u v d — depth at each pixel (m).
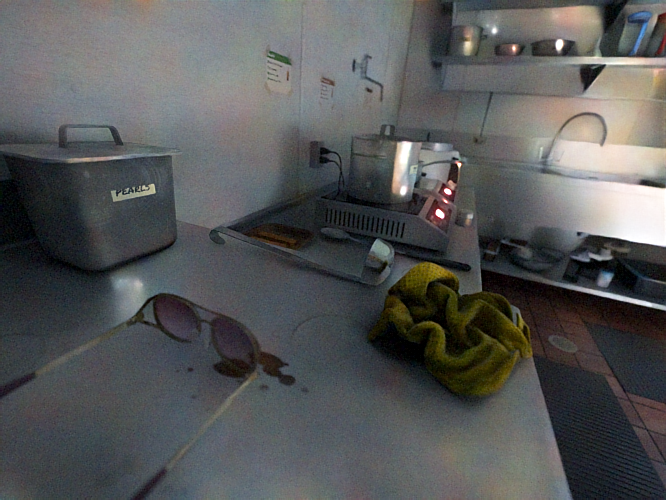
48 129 0.480
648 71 1.990
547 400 1.355
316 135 1.344
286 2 0.951
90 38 0.504
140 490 0.153
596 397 1.390
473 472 0.199
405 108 2.660
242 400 0.236
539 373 1.507
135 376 0.249
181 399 0.233
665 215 1.690
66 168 0.326
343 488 0.185
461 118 2.516
